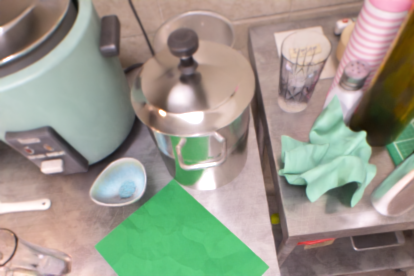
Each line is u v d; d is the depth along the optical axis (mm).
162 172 426
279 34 457
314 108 405
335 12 468
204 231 387
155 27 461
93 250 392
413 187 271
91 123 349
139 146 446
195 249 379
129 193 408
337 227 342
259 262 366
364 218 343
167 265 375
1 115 294
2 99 275
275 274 359
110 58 338
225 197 403
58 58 273
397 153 366
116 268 379
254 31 469
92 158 400
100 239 396
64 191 429
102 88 334
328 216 348
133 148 445
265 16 463
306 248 1000
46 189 432
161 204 407
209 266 370
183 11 442
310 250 1006
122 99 380
